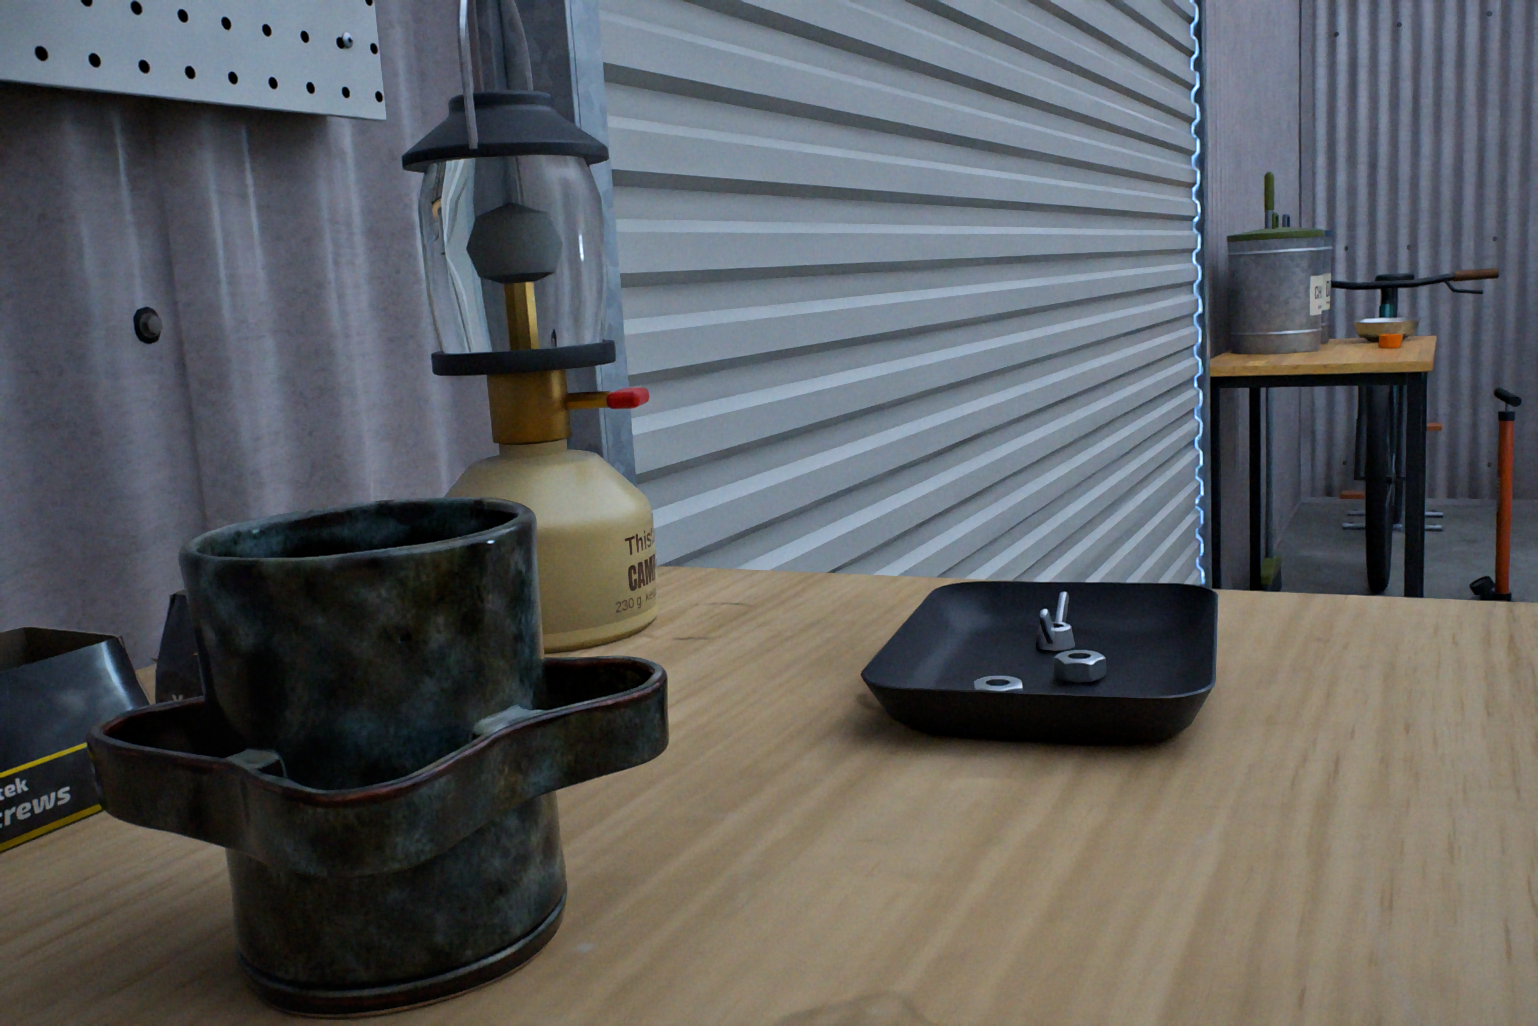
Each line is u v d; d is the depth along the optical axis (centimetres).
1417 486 301.6
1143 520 261.4
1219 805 40.1
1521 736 44.0
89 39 58.8
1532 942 31.2
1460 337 533.9
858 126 132.9
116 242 64.5
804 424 120.8
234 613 29.8
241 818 29.7
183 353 67.7
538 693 33.4
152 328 66.1
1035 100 185.9
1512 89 511.5
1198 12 297.0
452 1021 30.7
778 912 35.1
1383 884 34.5
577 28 84.9
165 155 66.3
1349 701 48.4
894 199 141.2
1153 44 261.6
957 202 158.7
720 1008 30.6
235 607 29.7
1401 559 458.6
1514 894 33.5
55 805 43.6
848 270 130.8
